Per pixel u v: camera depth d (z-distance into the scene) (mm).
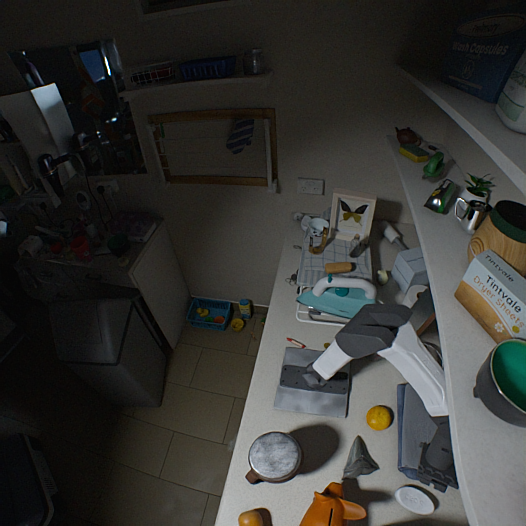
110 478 1331
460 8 732
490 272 415
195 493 1296
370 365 884
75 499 1257
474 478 299
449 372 409
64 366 1848
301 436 745
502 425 337
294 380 845
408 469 623
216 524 583
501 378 363
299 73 997
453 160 940
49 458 1394
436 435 487
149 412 1637
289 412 798
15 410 1595
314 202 1414
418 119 1013
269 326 1014
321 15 822
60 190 1422
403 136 983
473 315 473
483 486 292
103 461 1396
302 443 730
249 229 1616
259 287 1948
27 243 1505
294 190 1389
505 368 374
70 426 1534
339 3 784
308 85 1025
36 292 2140
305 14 829
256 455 570
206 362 1888
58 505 1185
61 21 955
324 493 561
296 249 1279
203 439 1524
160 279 1707
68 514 1217
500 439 326
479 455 315
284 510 601
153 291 1638
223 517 593
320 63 951
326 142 1186
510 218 430
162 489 1305
